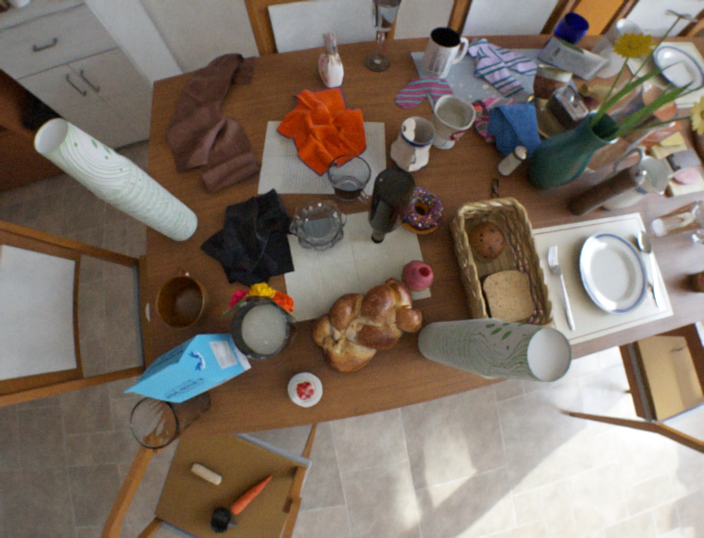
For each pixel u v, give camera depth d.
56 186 1.473
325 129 0.624
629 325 0.561
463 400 1.253
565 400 1.243
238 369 0.488
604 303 0.553
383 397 0.545
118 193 0.382
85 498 1.155
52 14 0.758
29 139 1.154
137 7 1.058
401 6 1.348
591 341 0.560
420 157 0.582
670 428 0.764
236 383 0.550
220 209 0.618
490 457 1.200
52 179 1.483
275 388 0.549
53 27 0.795
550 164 0.532
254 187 0.627
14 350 0.518
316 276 0.589
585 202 0.567
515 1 0.704
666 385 0.815
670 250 0.600
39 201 1.456
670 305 0.574
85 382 0.645
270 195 0.617
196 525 0.748
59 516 1.135
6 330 0.514
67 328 0.657
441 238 0.604
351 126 0.647
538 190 0.627
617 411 1.226
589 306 0.570
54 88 1.007
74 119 1.186
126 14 0.975
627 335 0.562
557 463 1.186
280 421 0.537
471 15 0.721
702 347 0.639
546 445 1.204
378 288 0.531
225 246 0.562
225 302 0.580
